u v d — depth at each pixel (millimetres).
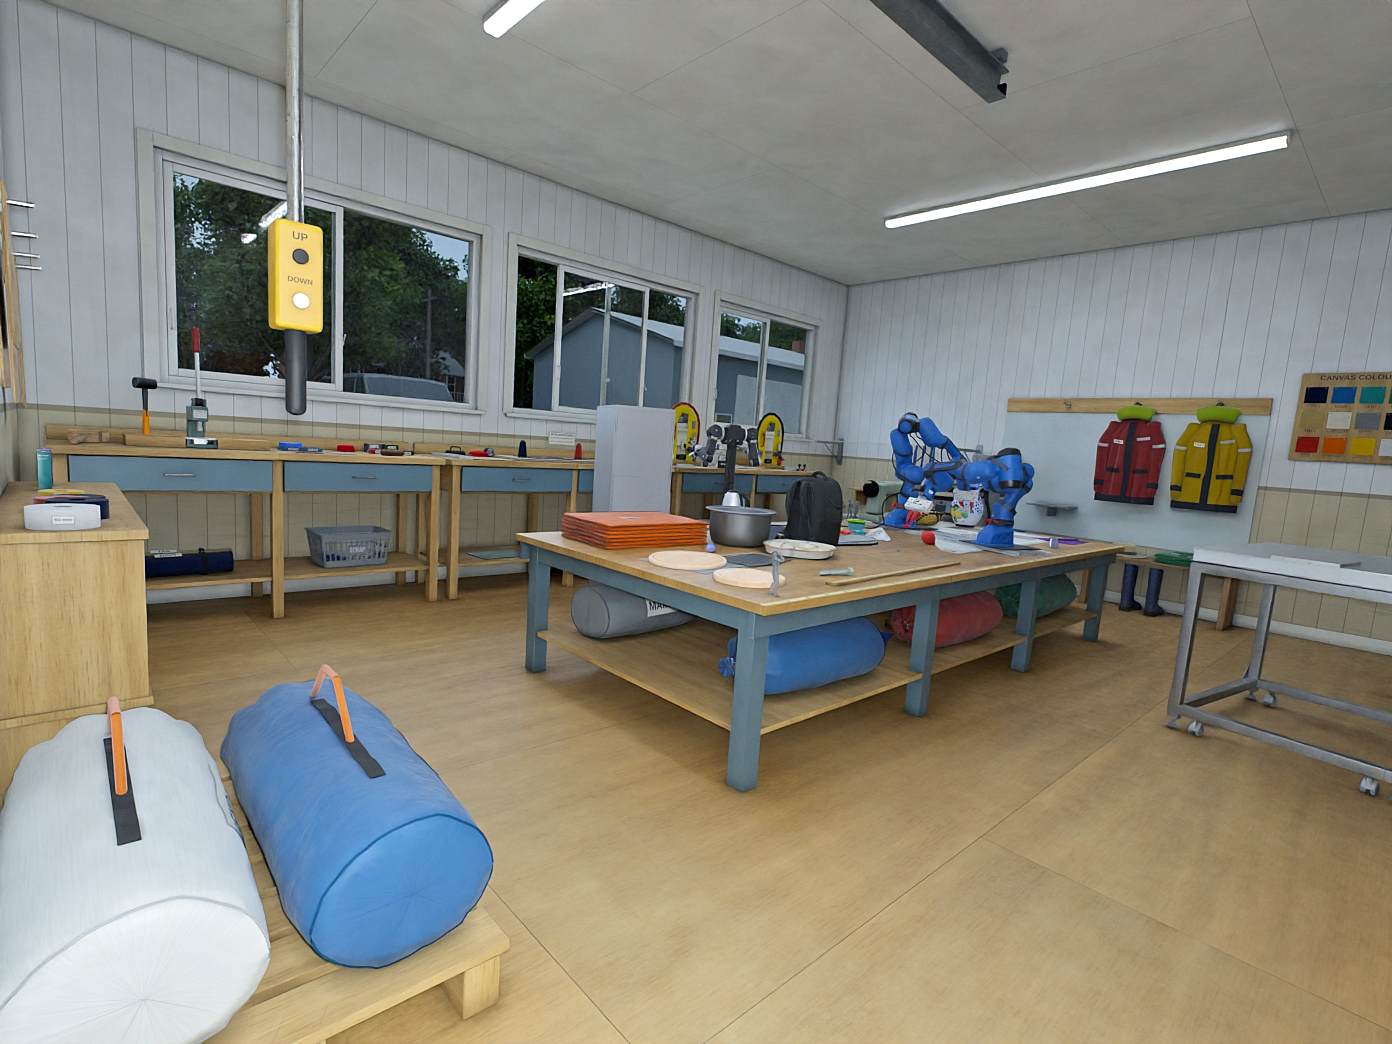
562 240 5139
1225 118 3499
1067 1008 1387
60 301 3366
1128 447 5490
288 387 1150
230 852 1165
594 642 2987
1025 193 4537
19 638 1621
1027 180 4426
